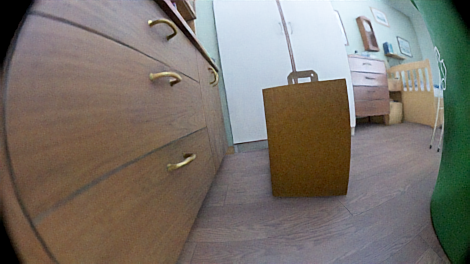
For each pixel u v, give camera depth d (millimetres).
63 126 83
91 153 125
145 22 226
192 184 435
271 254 318
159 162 284
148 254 177
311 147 497
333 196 494
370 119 1756
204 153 604
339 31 1016
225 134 1214
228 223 467
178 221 307
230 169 964
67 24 52
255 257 317
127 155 194
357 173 599
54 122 70
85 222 91
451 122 117
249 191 661
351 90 1143
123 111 192
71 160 93
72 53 79
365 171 592
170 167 315
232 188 712
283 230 396
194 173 467
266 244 355
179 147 389
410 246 155
